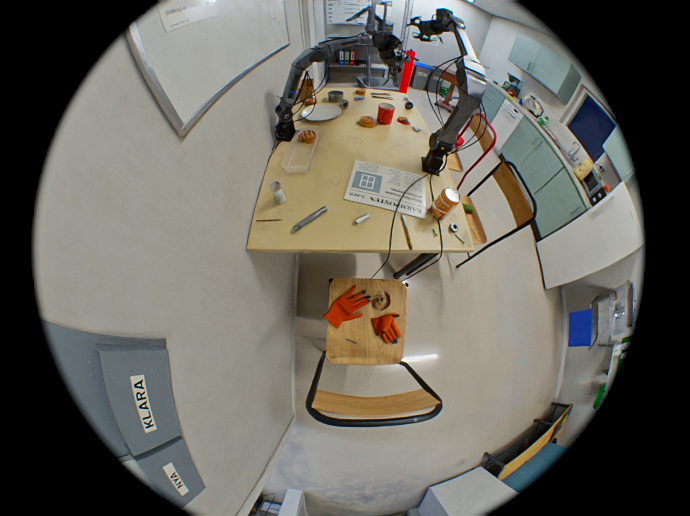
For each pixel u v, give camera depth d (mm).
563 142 767
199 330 296
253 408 437
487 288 1182
